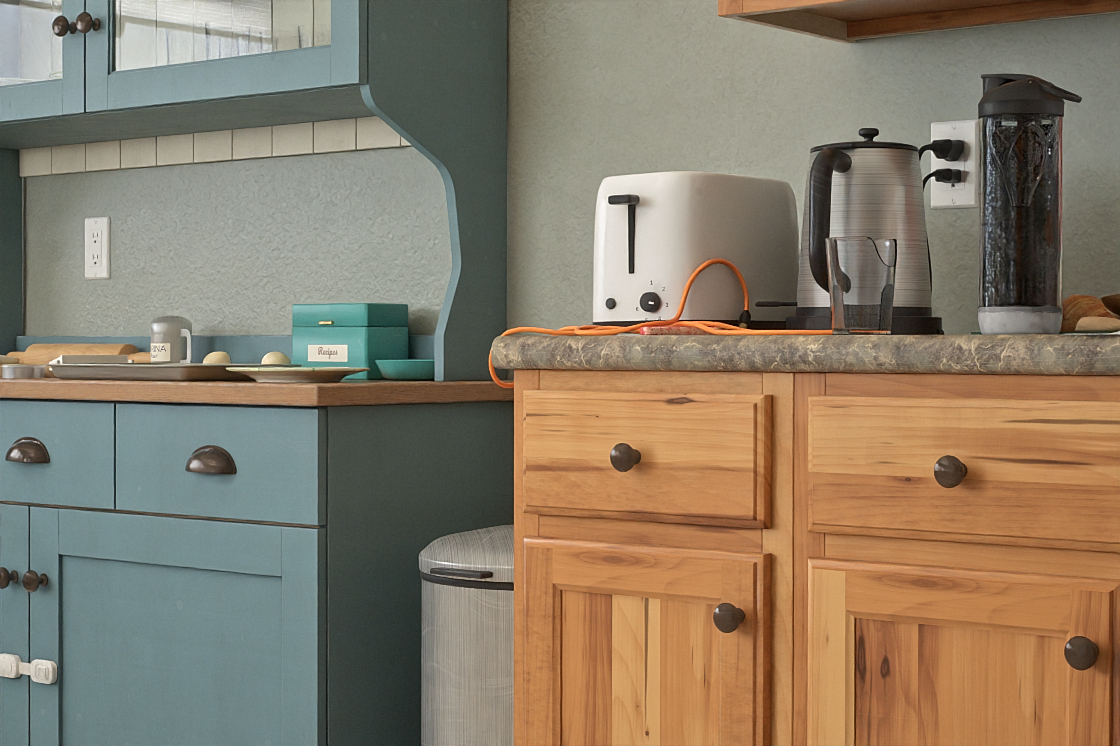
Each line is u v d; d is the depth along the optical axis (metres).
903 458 2.078
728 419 2.209
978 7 2.694
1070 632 1.967
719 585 2.217
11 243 3.949
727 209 2.464
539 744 2.374
